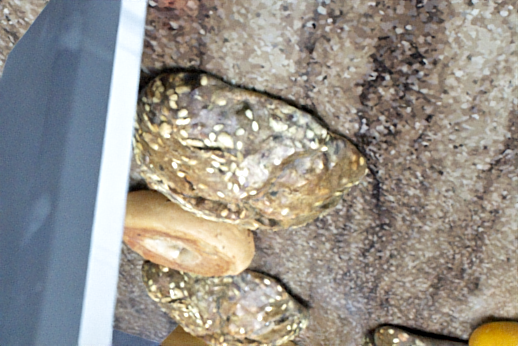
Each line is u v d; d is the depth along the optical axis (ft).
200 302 2.679
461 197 1.897
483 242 2.041
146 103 1.830
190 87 1.773
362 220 2.134
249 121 1.782
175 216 2.239
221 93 1.771
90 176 0.381
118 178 0.387
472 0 1.372
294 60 1.653
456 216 1.975
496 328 2.357
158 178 1.933
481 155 1.734
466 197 1.890
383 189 1.971
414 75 1.580
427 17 1.437
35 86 0.422
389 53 1.548
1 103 0.460
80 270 0.357
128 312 3.420
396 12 1.450
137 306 3.315
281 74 1.706
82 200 0.373
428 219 2.027
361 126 1.777
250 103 1.779
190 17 1.637
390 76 1.604
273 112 1.764
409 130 1.736
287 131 1.768
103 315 0.352
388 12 1.456
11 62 0.472
